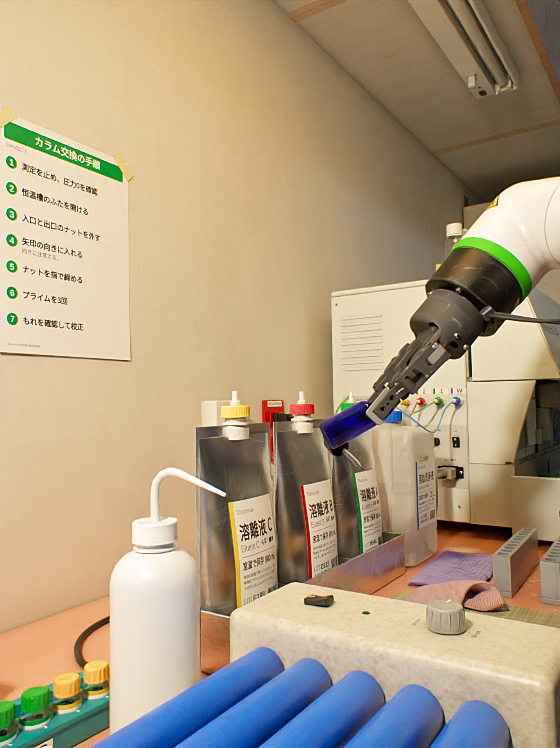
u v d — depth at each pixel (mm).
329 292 1446
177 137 1024
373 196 1678
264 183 1235
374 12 1331
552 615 749
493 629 420
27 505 766
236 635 462
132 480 911
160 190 985
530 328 1116
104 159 890
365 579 827
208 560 623
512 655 378
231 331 1125
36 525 775
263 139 1239
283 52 1316
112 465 880
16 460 756
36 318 785
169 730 344
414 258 1920
